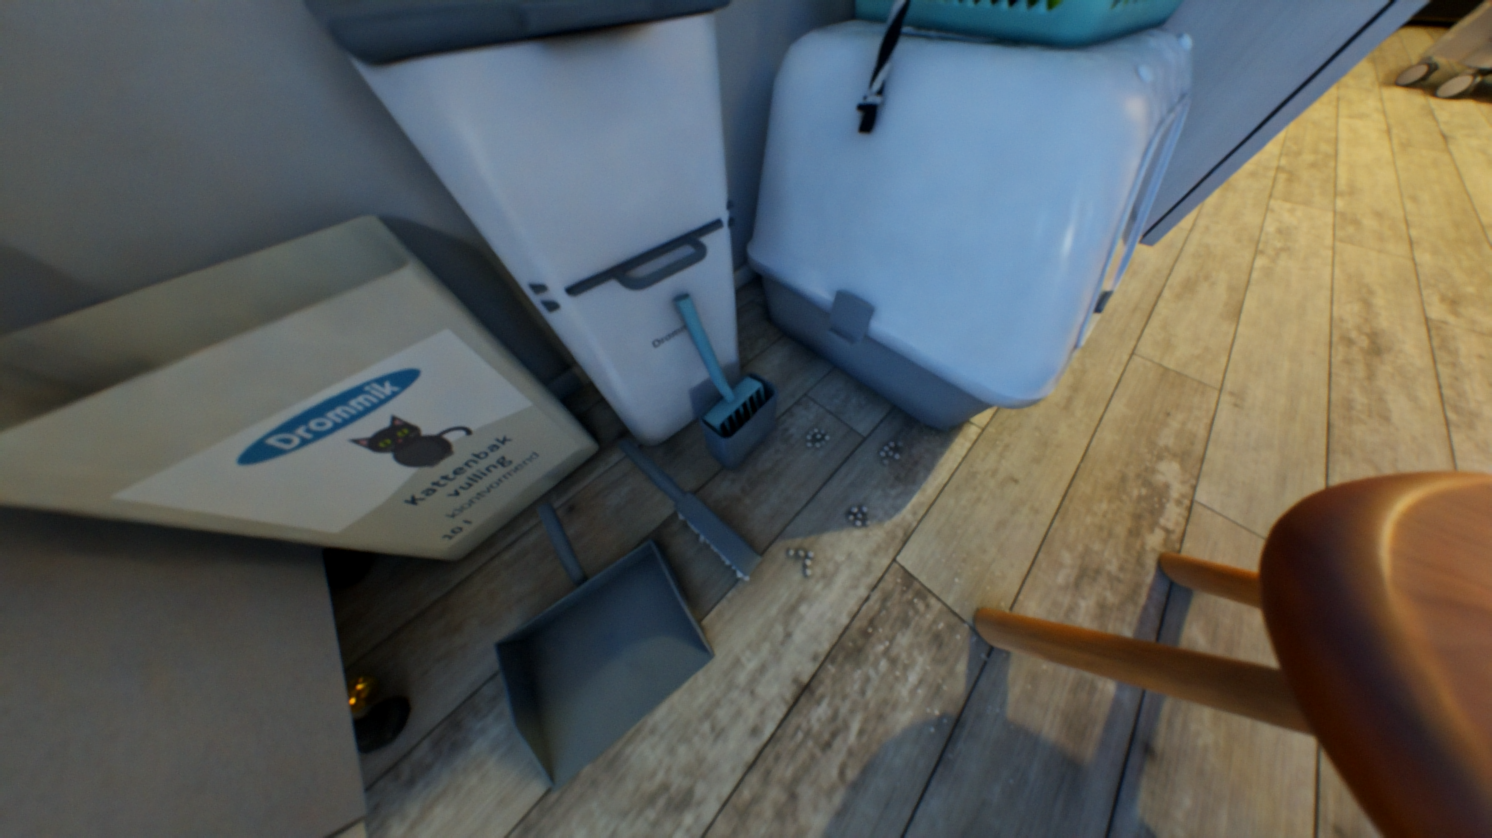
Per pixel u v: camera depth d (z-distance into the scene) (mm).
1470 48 1275
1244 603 316
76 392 222
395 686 350
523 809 297
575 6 154
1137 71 228
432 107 157
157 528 253
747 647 360
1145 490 447
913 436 504
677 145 242
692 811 294
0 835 142
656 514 447
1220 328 618
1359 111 1253
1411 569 155
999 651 352
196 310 239
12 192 193
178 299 231
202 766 196
